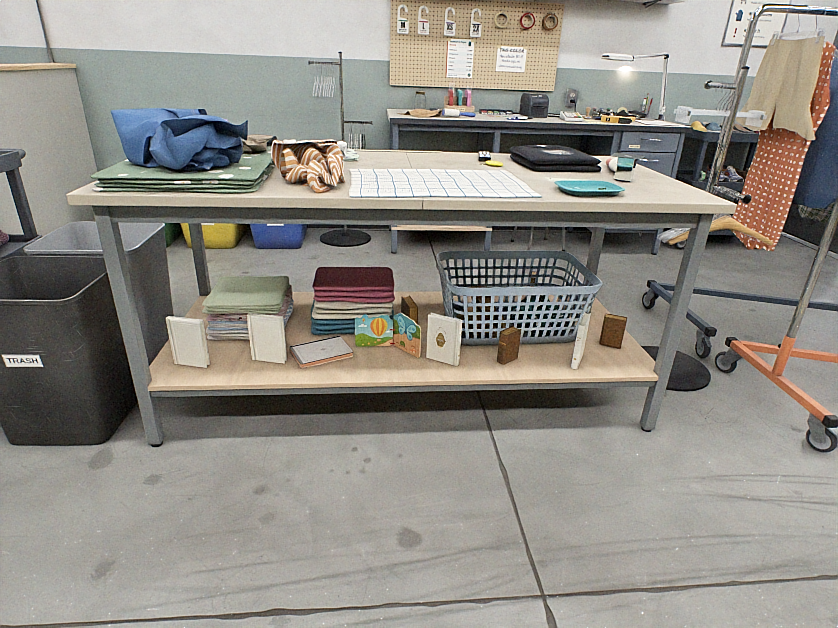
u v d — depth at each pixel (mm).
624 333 2189
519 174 1884
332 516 1579
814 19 3866
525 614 1320
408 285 3205
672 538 1552
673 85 3976
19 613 1270
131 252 1969
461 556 1469
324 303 2033
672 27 3802
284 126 3846
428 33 3613
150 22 3491
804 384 2352
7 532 1479
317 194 1501
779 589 1409
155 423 1779
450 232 4221
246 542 1483
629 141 3509
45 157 3237
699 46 3874
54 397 1714
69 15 3431
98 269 1896
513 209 1534
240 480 1697
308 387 1775
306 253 3650
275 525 1540
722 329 2823
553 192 1641
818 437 1911
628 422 2052
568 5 3679
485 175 1824
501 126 3381
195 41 3562
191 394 1754
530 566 1447
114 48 3535
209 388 1741
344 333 2087
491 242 4028
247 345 1981
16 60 3510
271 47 3621
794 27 3878
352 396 2140
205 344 1812
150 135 1491
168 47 3563
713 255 3952
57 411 1740
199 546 1464
